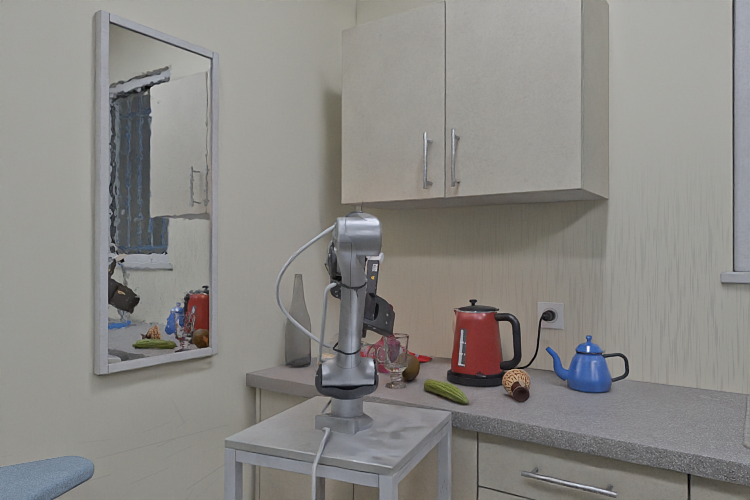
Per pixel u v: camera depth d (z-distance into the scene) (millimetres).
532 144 1509
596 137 1567
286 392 1646
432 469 1409
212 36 1666
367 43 1829
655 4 1629
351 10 2235
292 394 1633
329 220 2119
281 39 1907
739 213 1529
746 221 1519
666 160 1610
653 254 1628
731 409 1344
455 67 1644
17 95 1227
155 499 1506
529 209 1842
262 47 1834
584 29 1461
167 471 1537
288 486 1695
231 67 1726
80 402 1340
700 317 1559
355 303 984
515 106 1537
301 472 976
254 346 1803
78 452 1336
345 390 1101
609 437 1136
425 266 2068
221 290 1692
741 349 1504
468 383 1574
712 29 1546
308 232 2020
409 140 1734
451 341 2005
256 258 1810
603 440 1136
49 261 1282
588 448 1152
